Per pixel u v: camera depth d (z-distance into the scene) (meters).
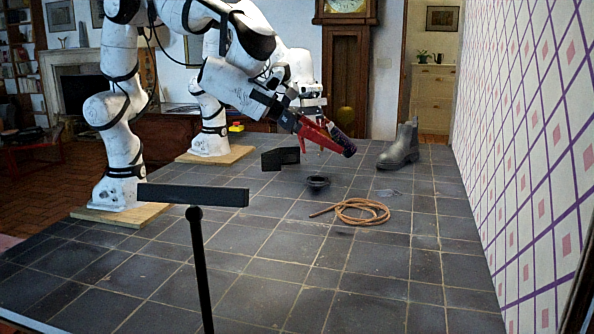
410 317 0.769
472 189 1.285
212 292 0.854
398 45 2.959
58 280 0.882
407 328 0.739
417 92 5.465
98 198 1.253
